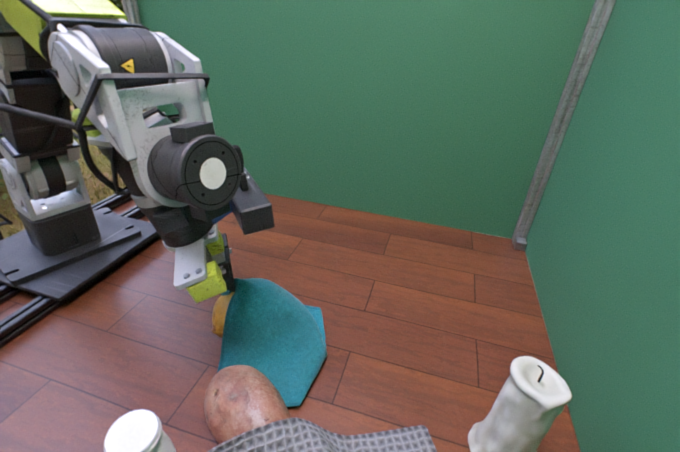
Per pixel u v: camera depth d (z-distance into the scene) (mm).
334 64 654
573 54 542
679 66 323
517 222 684
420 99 638
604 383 339
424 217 742
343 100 680
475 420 380
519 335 488
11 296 505
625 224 357
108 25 278
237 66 711
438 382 419
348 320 499
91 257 552
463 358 450
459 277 593
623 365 317
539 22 537
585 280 415
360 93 664
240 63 706
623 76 422
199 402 384
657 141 332
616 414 313
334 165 748
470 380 423
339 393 401
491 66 581
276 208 774
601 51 500
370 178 737
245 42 684
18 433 349
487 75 589
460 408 392
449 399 400
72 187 527
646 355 290
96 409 373
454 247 671
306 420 339
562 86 565
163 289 536
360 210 779
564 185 538
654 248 306
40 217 512
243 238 666
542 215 611
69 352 432
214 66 725
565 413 392
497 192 673
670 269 283
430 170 692
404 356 449
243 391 334
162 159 266
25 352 429
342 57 644
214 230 360
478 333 488
